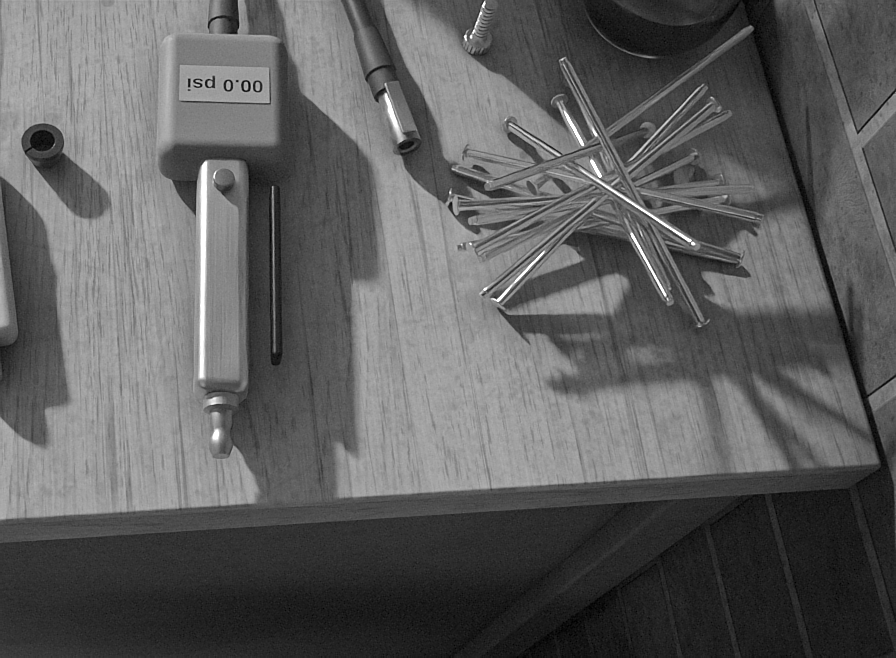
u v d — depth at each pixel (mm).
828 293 655
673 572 881
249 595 934
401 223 661
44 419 611
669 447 618
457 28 712
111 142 673
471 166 676
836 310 661
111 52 696
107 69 692
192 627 1024
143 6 709
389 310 641
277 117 646
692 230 666
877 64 614
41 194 659
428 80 697
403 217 662
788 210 673
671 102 697
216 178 629
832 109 654
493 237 621
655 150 626
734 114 696
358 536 805
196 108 646
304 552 832
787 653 732
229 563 843
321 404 619
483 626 1117
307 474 605
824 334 645
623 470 612
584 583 902
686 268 657
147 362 625
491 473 609
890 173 608
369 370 627
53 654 1083
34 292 637
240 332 602
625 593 971
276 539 796
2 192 659
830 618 684
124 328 631
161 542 782
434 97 693
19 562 799
